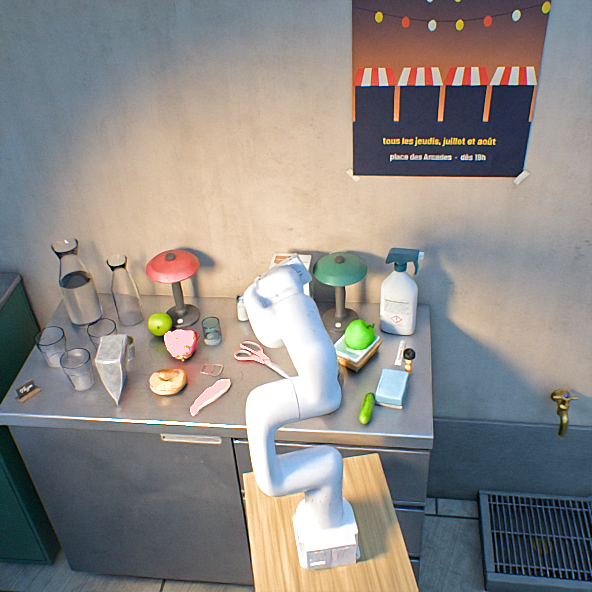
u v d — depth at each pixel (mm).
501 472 2560
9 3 1729
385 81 1736
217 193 1989
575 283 2040
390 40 1675
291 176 1929
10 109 1903
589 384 2272
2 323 2149
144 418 1857
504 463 2528
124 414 1871
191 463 1970
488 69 1691
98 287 2254
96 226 2107
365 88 1751
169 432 1864
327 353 1280
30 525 2401
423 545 2554
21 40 1782
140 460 1987
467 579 2451
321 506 1504
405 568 1567
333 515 1530
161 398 1907
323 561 1558
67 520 2213
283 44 1711
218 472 1982
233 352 2028
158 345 2065
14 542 2469
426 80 1724
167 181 1984
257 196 1980
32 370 2013
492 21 1625
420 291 2120
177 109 1846
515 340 2195
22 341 2267
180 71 1782
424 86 1733
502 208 1917
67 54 1790
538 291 2072
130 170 1975
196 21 1702
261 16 1677
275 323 1373
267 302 1453
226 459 1942
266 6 1662
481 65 1687
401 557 1587
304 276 1565
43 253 2193
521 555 2431
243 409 1863
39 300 2317
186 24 1709
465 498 2674
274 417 1310
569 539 2481
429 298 2132
